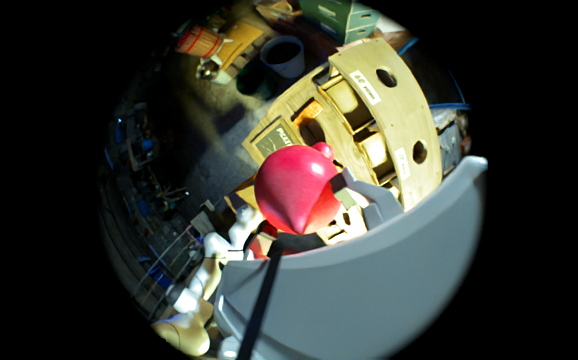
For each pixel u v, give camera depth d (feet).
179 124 4.613
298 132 1.244
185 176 6.996
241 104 3.449
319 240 5.948
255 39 1.324
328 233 1.908
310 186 0.217
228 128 4.092
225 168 5.212
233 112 3.679
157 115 2.921
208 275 0.948
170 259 8.173
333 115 1.039
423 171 0.576
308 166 0.224
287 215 0.218
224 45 1.358
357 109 0.880
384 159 1.033
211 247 1.255
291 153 0.243
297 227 0.199
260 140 1.385
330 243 2.039
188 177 6.874
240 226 1.861
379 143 0.973
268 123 1.269
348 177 0.179
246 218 2.053
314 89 0.936
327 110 1.029
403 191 0.742
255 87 2.982
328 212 0.237
